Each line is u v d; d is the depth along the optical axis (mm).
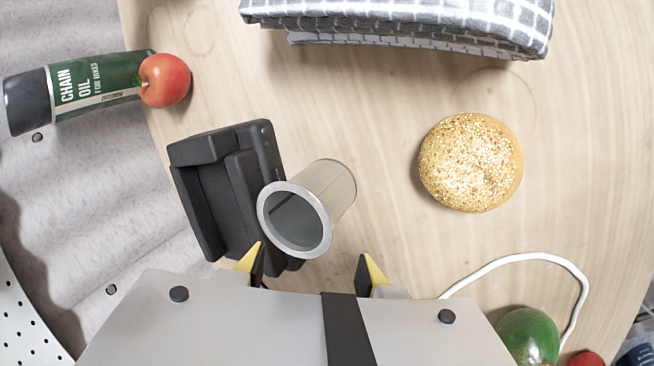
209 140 194
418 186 203
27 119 135
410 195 209
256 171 217
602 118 120
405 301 79
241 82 233
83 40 237
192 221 262
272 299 72
